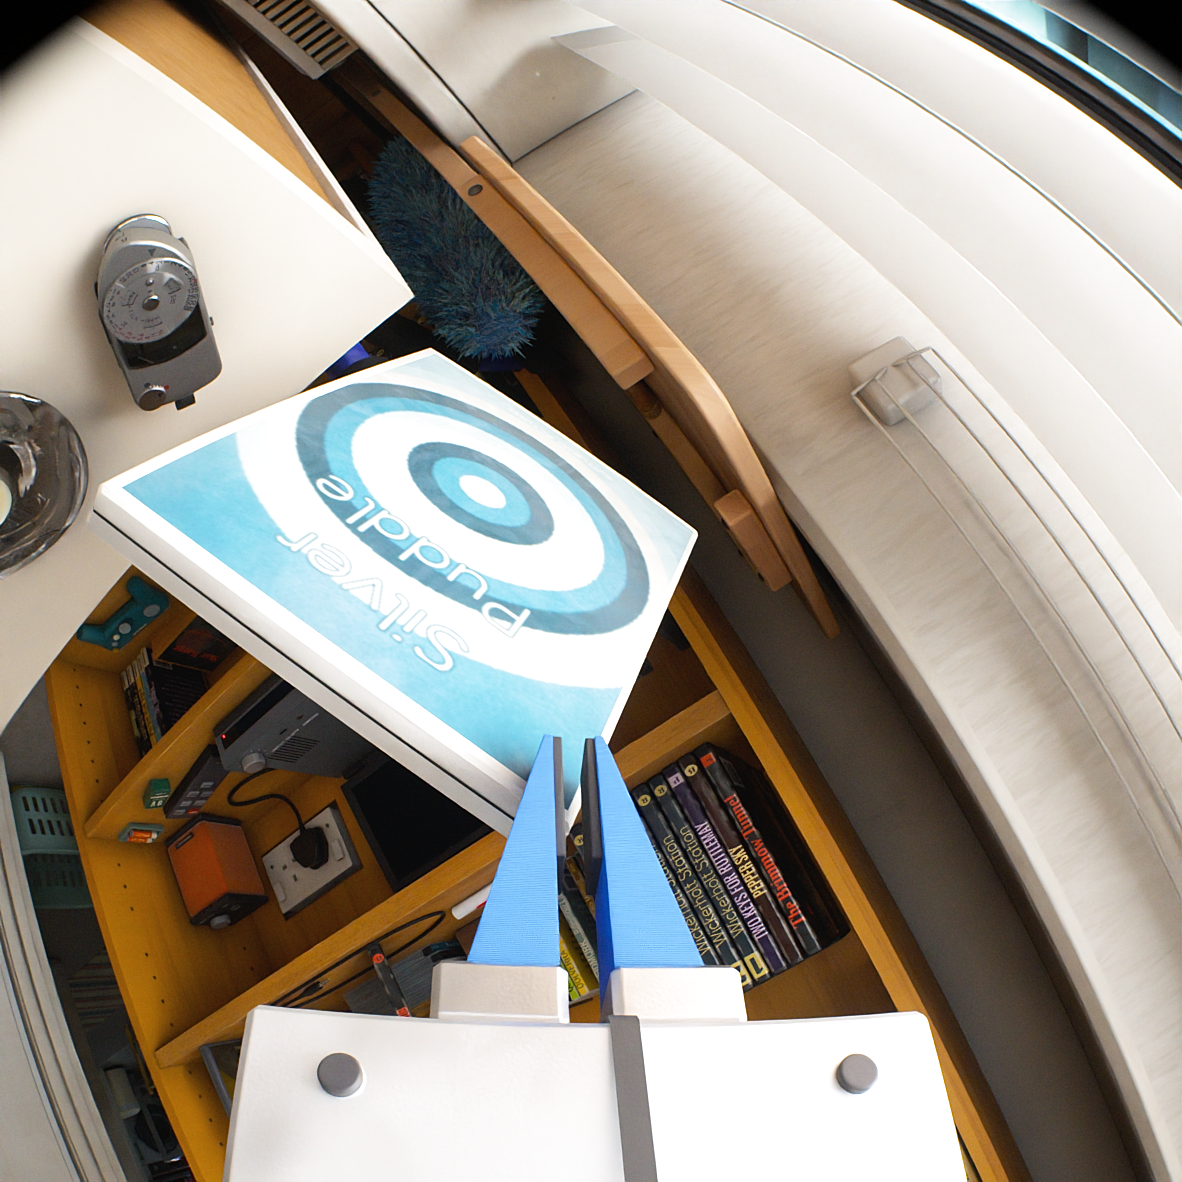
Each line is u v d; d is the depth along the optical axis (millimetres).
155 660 1146
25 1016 1454
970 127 177
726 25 327
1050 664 404
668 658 959
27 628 350
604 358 437
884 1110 105
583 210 553
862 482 454
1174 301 152
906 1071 109
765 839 667
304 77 785
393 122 583
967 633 424
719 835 671
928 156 274
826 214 356
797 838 859
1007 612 416
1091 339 237
